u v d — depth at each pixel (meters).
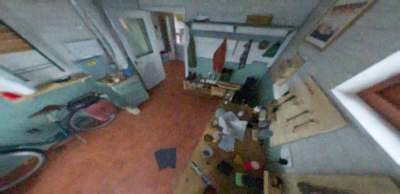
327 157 0.481
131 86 2.056
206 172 0.805
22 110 1.295
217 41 2.004
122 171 1.453
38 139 1.523
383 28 0.497
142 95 2.429
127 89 2.004
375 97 0.490
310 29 1.176
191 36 2.040
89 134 1.866
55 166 1.473
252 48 1.893
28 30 1.118
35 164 1.484
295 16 1.412
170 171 1.471
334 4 0.936
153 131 1.955
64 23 1.305
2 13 0.973
